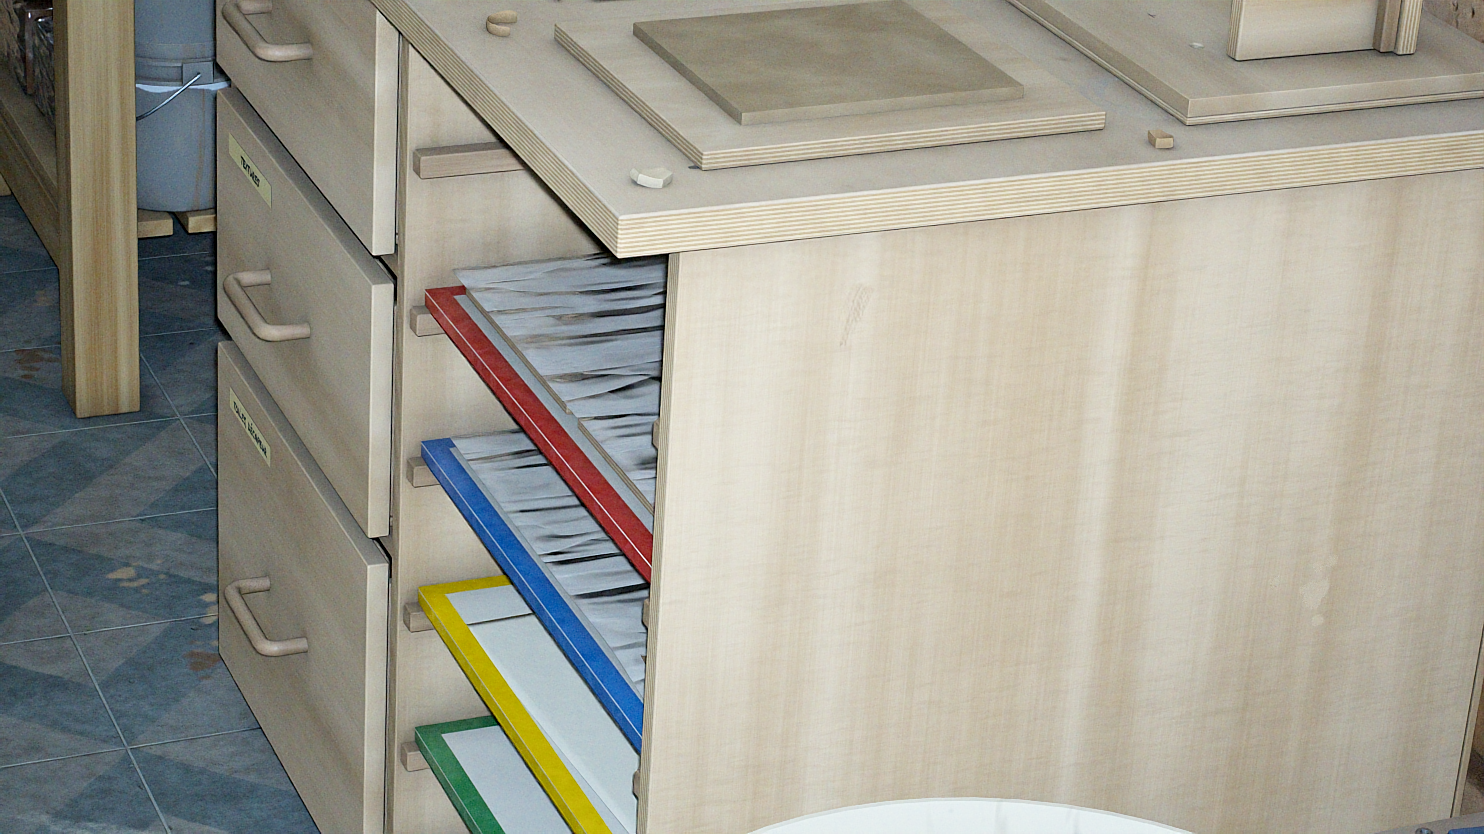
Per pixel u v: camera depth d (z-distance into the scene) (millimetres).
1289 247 2157
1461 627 2352
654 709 2114
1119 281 2116
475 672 2491
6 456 3589
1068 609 2209
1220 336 2165
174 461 3602
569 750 2398
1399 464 2268
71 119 3535
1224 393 2185
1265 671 2298
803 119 2066
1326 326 2195
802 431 2070
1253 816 2349
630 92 2098
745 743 2151
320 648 2757
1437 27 2282
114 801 2996
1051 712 2239
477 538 2607
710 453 2050
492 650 2520
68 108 3533
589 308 2433
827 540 2111
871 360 2068
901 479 2113
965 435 2119
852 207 1999
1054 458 2153
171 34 3822
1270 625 2282
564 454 2264
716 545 2080
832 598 2131
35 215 3870
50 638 3248
